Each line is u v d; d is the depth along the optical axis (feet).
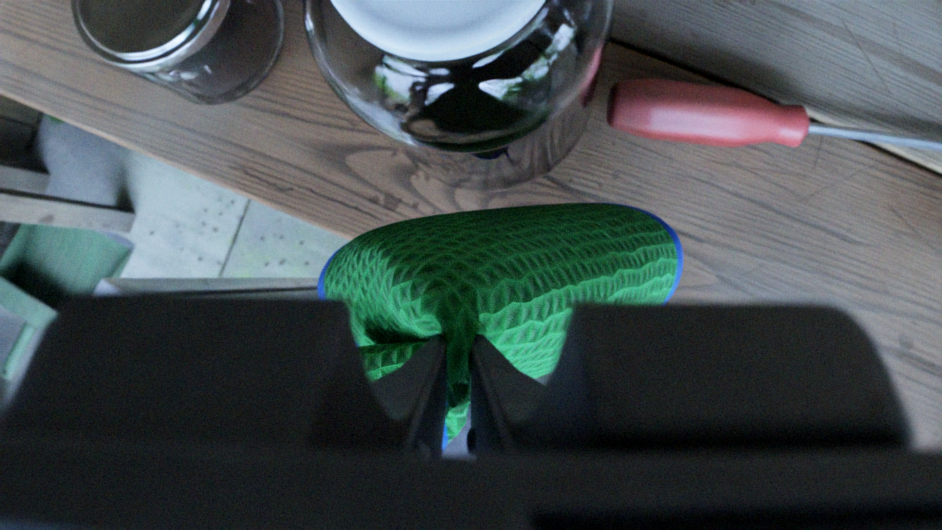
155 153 1.320
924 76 1.152
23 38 1.364
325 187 1.277
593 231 0.793
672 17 1.208
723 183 1.193
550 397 0.175
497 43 0.644
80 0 1.043
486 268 0.535
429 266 0.531
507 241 0.626
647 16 1.214
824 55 1.175
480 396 0.389
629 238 0.844
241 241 4.213
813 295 1.171
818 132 1.133
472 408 0.474
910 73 1.156
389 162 1.264
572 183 1.224
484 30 0.621
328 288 0.794
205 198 4.248
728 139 1.120
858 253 1.163
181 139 1.314
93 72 1.341
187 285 1.589
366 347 0.648
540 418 0.192
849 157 1.167
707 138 1.125
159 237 4.282
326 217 1.276
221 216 4.233
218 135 1.304
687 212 1.200
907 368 1.148
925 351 1.145
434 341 0.472
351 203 1.271
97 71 1.340
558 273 0.634
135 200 4.306
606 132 1.219
